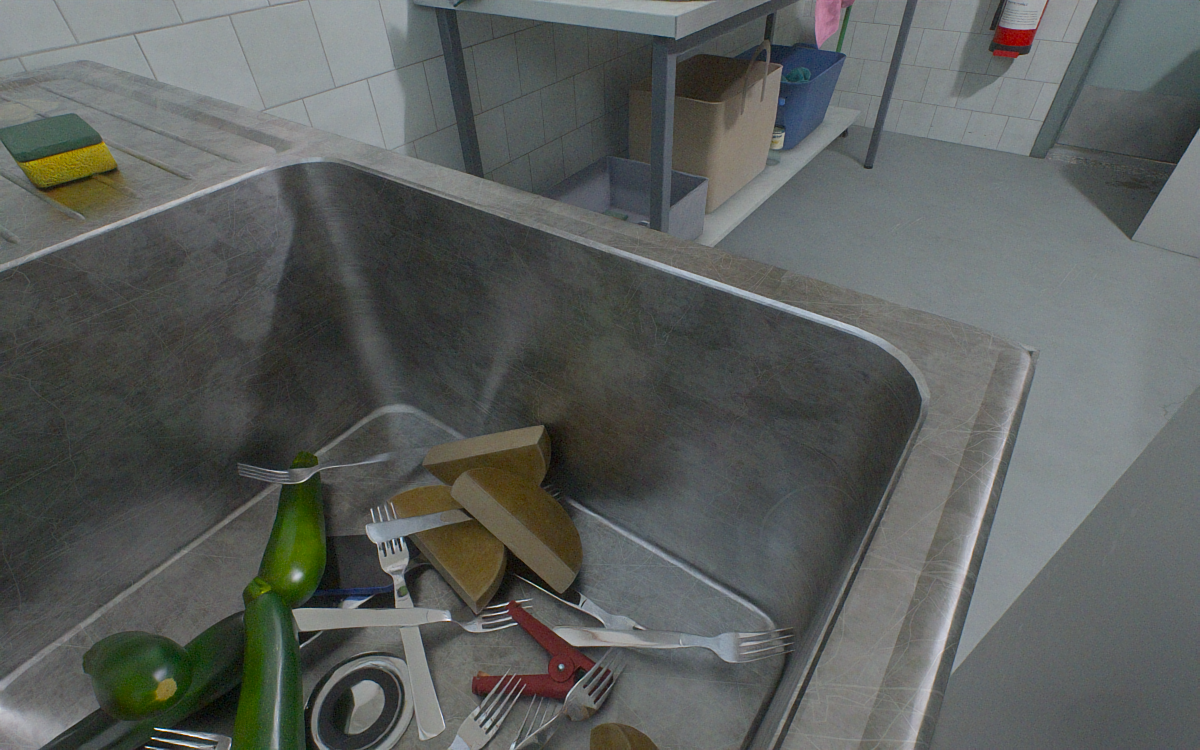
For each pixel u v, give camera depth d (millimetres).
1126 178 2513
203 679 459
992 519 240
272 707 416
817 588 432
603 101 1907
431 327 606
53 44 846
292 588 486
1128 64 2489
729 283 371
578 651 489
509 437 581
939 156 2742
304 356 628
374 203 547
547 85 1676
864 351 335
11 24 806
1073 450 1423
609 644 495
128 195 511
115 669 381
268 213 548
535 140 1719
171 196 493
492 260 490
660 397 458
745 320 373
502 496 545
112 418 502
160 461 545
